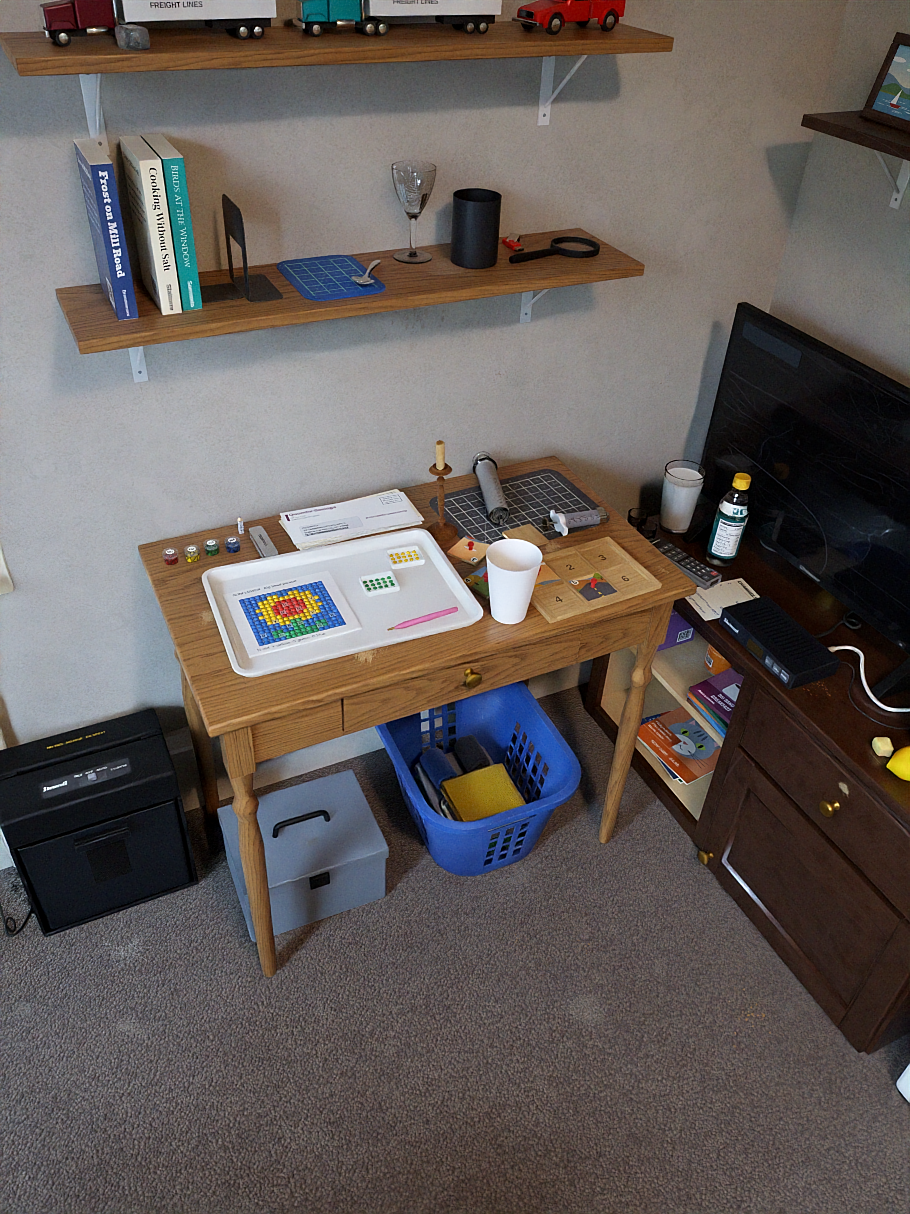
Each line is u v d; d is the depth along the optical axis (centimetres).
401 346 172.8
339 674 145.2
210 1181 156.4
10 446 152.1
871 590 175.2
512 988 185.2
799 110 181.0
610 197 173.9
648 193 177.0
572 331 187.7
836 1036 180.2
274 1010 179.8
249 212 147.4
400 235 160.4
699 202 183.2
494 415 191.3
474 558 169.0
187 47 117.6
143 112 133.2
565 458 206.6
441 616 156.1
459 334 176.7
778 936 190.7
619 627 169.3
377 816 216.7
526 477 192.8
